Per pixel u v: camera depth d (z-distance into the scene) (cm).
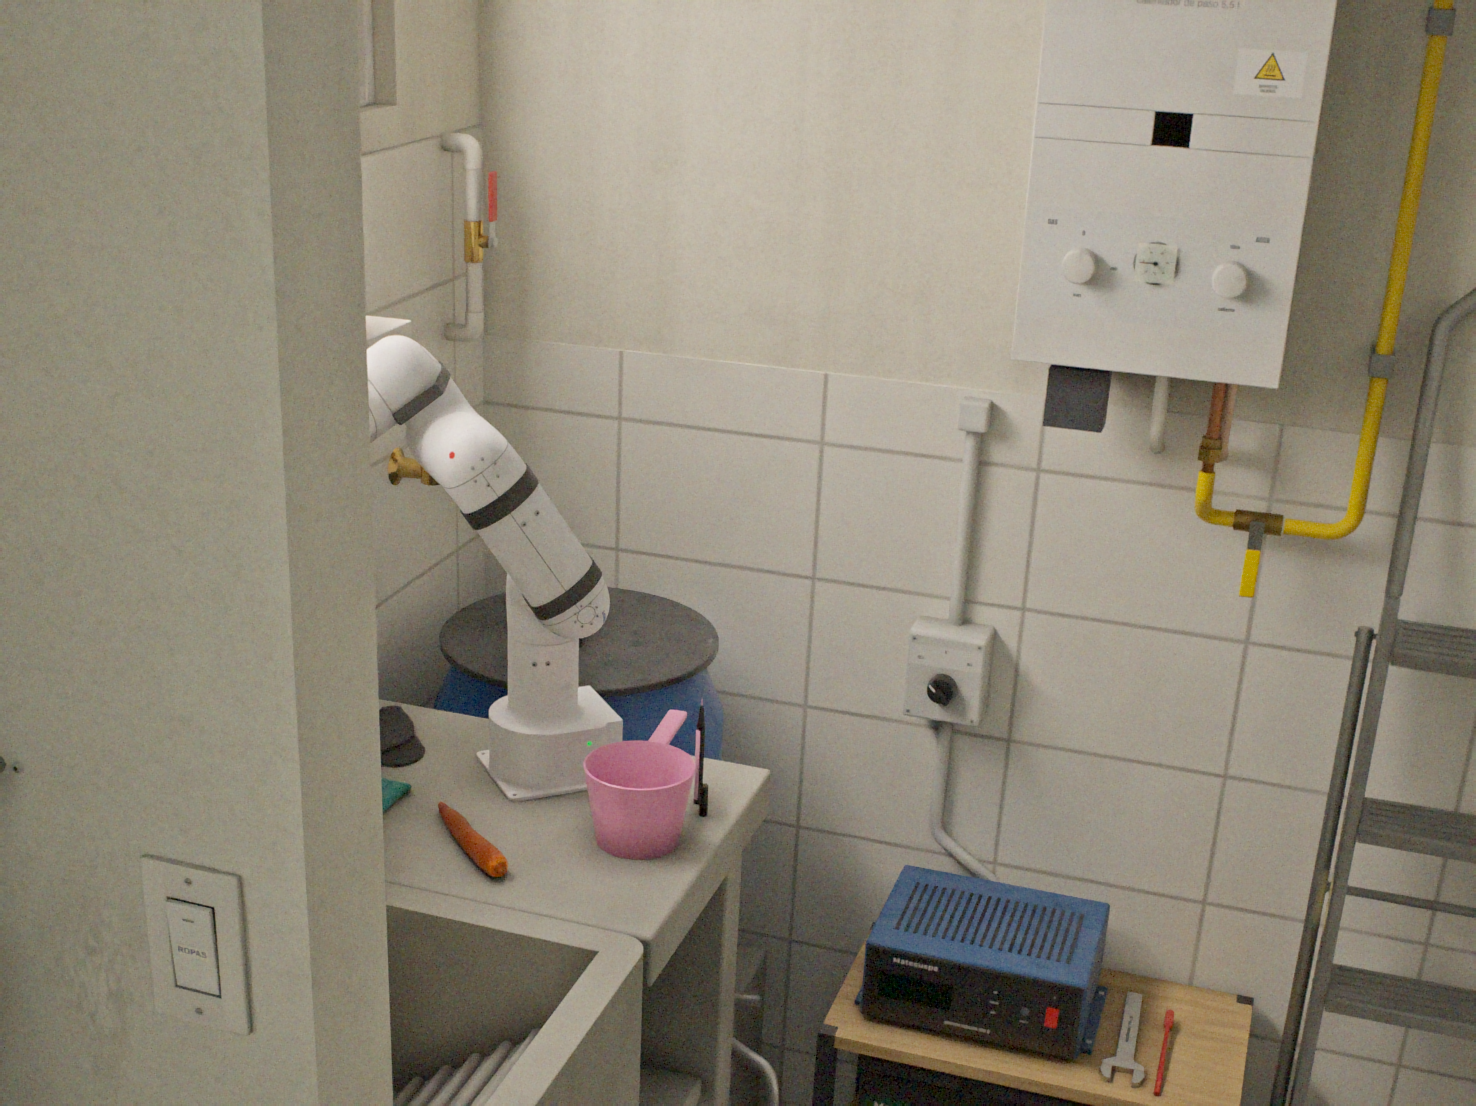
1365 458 229.6
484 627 255.4
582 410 271.0
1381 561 238.3
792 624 271.5
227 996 117.9
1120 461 245.8
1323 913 258.5
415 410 191.3
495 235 266.4
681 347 262.6
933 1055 251.5
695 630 256.3
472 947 187.7
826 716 275.0
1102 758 261.9
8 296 105.1
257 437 102.5
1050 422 235.9
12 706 116.3
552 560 192.9
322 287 103.4
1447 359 227.1
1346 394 232.9
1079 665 258.2
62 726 115.4
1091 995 255.9
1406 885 252.7
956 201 241.6
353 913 119.9
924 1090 264.7
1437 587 237.0
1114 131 217.3
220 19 94.1
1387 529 236.6
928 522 258.4
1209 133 213.6
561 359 269.3
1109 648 255.7
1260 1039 268.9
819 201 248.0
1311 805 253.5
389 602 257.5
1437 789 246.4
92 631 111.8
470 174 250.3
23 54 99.0
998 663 262.3
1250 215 215.3
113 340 103.6
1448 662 229.1
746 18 242.5
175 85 96.4
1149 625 252.5
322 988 117.3
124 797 115.7
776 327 256.5
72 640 112.6
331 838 115.3
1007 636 260.4
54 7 97.3
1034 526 253.2
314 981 116.1
